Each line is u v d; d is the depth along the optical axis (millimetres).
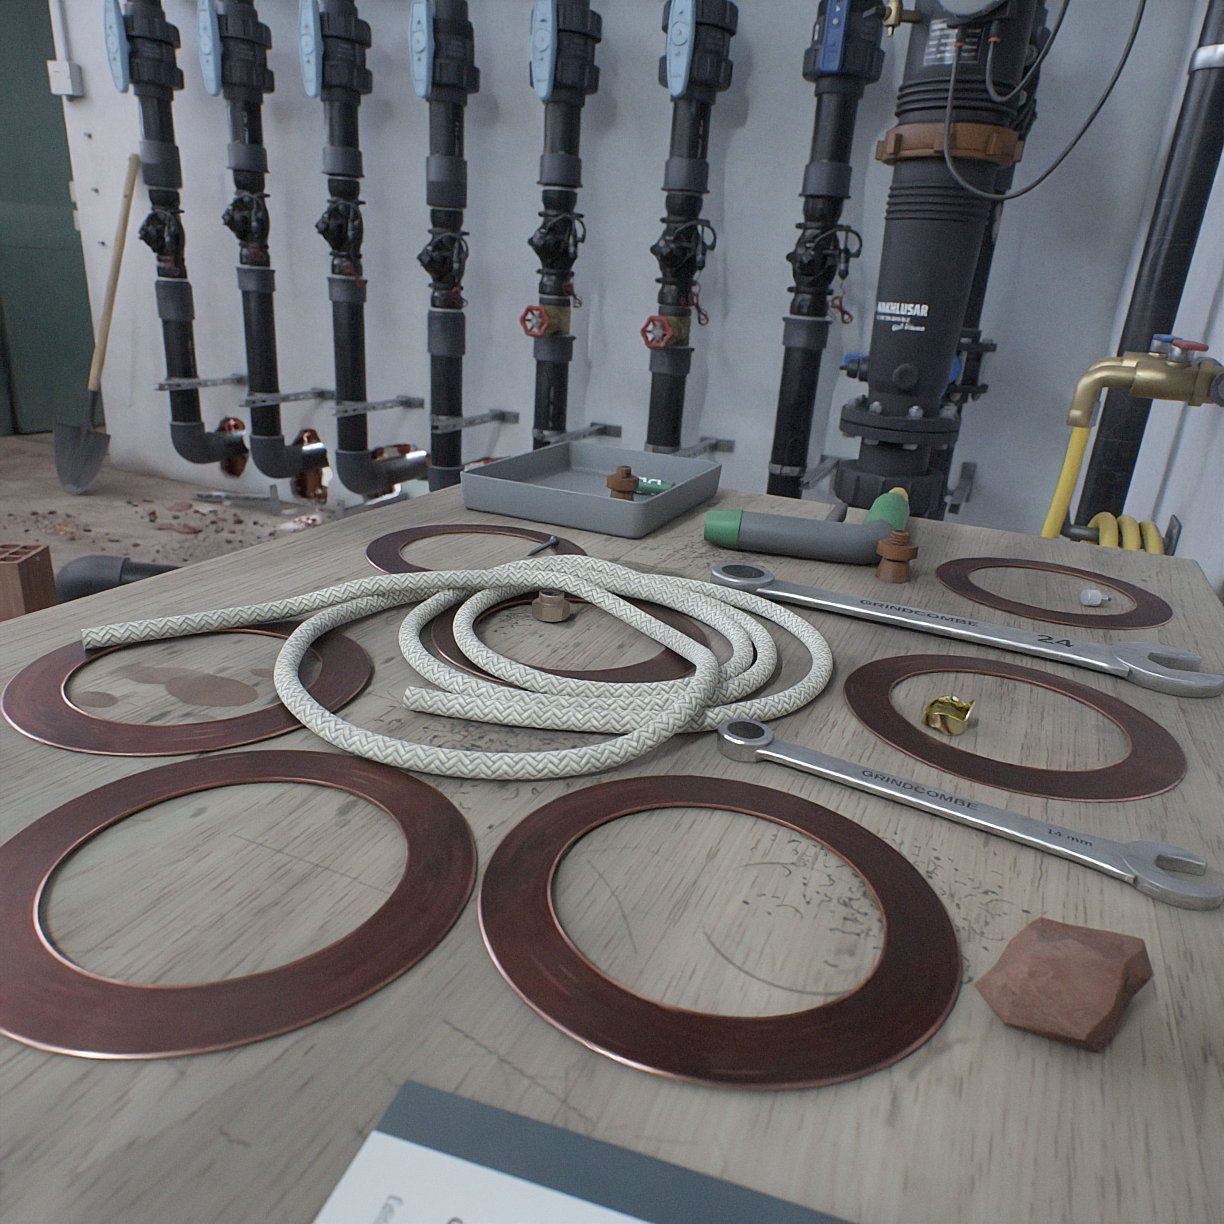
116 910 275
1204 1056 251
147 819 318
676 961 270
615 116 2937
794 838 334
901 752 402
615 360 3170
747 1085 227
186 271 3571
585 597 519
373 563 593
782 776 375
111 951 259
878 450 1740
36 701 388
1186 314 1256
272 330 3473
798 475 2791
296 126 3403
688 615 547
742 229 2881
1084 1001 239
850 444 2937
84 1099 215
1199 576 705
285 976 251
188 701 399
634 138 2933
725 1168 209
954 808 350
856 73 2399
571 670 454
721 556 669
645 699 409
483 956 266
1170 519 1009
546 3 2589
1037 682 483
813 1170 210
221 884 289
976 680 484
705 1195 199
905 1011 255
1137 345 1074
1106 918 304
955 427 1698
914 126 1537
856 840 332
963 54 1484
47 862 290
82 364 5026
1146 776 395
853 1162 213
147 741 363
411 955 262
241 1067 226
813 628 512
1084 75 2435
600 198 3030
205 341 3866
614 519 692
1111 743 425
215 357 3870
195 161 3624
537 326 2848
